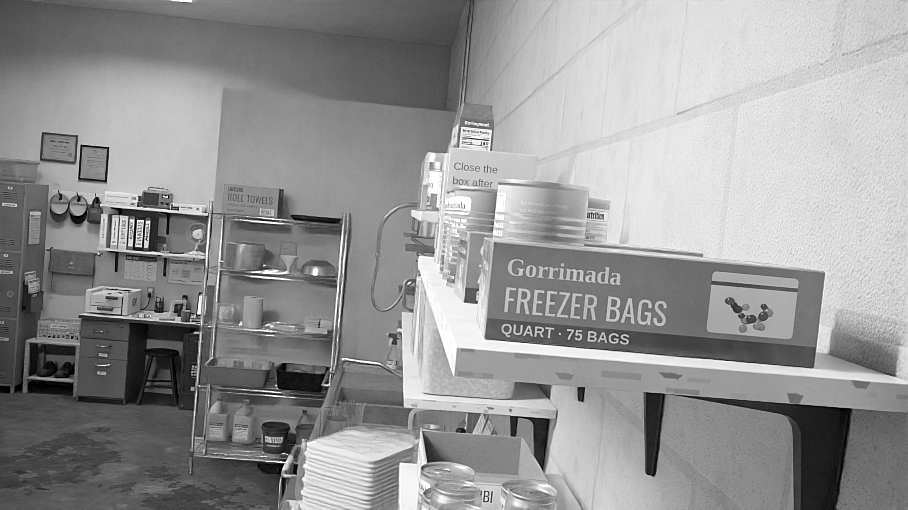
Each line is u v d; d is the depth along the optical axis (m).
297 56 7.672
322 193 6.002
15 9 7.489
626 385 0.532
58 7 7.512
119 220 7.408
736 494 0.810
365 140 5.998
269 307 6.027
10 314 7.191
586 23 1.722
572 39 1.856
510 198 0.667
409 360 2.043
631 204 1.268
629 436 1.173
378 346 6.095
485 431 2.638
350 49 7.698
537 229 0.657
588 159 1.589
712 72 0.973
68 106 7.570
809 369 0.566
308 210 6.003
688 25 1.072
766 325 0.570
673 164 1.088
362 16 6.874
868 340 0.610
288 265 5.630
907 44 0.597
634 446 1.146
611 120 1.436
